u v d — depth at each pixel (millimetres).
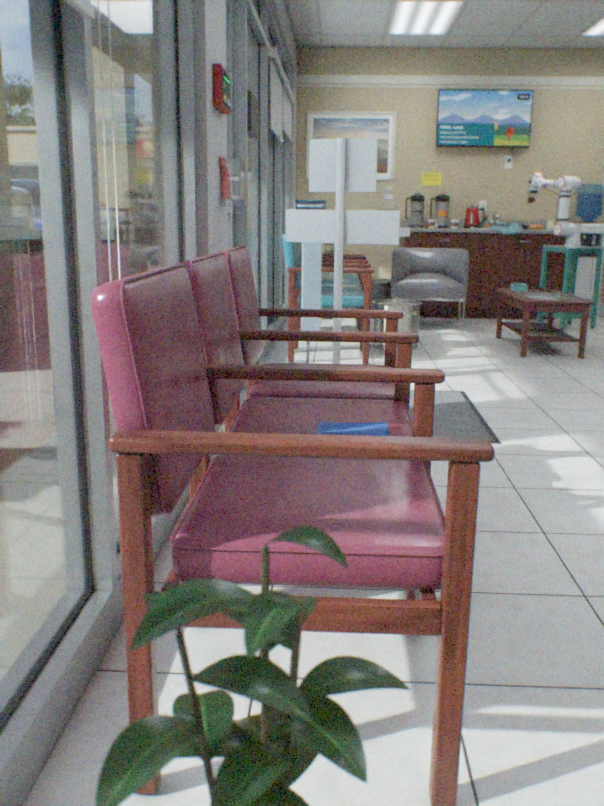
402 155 8031
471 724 1541
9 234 5570
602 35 7182
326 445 1165
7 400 4166
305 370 1723
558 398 4390
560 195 7019
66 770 1397
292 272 5207
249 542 1279
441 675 1254
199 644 1817
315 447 1166
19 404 4082
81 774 1388
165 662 1742
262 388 2418
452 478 1175
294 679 826
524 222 8115
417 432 1747
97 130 8819
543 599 2055
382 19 6724
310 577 1275
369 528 1329
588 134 7901
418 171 8062
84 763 1416
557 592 2095
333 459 1709
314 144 2998
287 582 1282
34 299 6059
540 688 1663
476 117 7821
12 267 5635
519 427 3763
